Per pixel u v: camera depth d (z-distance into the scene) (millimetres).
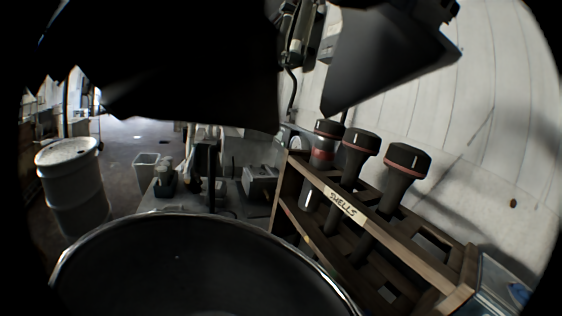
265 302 143
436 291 88
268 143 865
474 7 105
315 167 278
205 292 151
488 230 140
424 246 271
